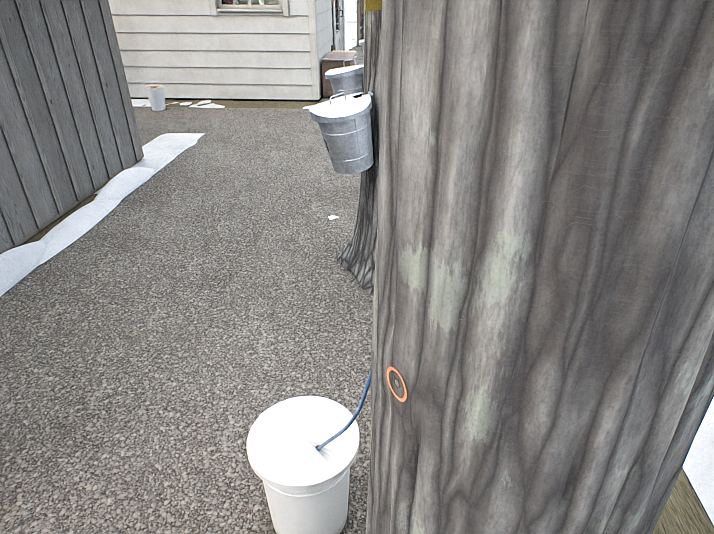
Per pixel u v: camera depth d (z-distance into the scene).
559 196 0.417
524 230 0.437
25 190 3.230
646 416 0.526
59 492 1.675
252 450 1.390
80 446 1.840
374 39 2.279
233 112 6.412
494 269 0.469
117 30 6.678
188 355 2.285
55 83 3.502
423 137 0.483
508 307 0.478
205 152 4.944
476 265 0.486
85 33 3.822
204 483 1.708
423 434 0.635
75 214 3.451
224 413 1.982
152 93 6.345
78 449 1.828
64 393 2.074
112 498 1.657
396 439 0.703
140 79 6.986
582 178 0.398
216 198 3.913
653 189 0.395
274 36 6.608
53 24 3.463
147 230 3.416
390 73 0.517
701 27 0.337
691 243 0.422
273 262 3.034
